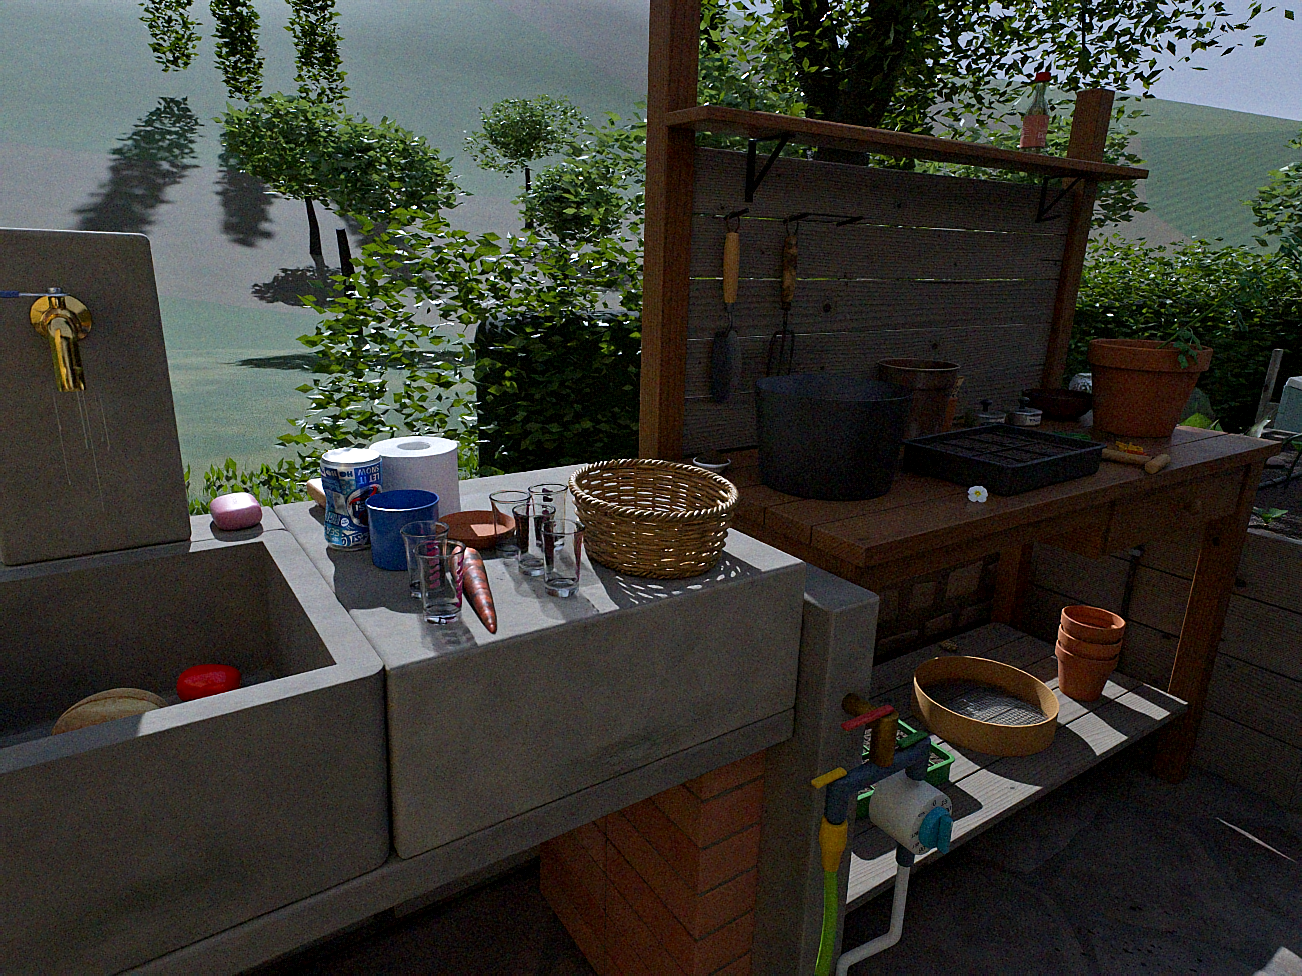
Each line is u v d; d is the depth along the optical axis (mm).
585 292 2796
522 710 804
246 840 680
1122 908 1600
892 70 3794
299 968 1430
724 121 1216
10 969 606
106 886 628
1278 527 2102
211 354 10325
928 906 1584
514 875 1628
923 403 1586
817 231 1545
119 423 929
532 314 2768
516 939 1478
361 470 954
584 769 869
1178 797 1937
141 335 920
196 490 4069
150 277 912
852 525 1132
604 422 3003
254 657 1035
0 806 574
